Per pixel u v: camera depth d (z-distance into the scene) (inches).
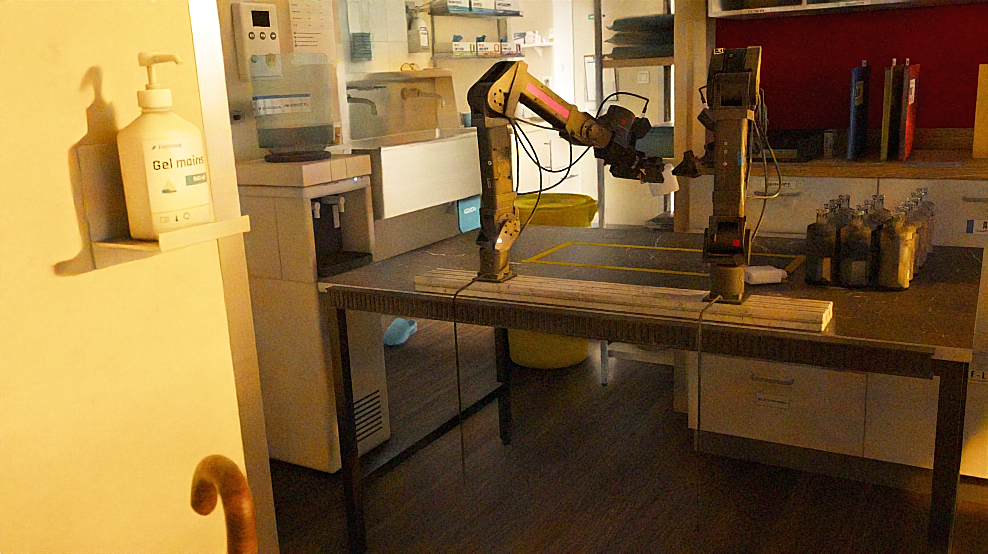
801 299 60.84
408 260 85.86
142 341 38.68
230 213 42.43
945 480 55.42
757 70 59.39
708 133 108.53
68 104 34.78
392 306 73.17
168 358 39.97
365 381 106.48
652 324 61.48
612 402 122.20
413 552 86.11
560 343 135.68
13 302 33.46
